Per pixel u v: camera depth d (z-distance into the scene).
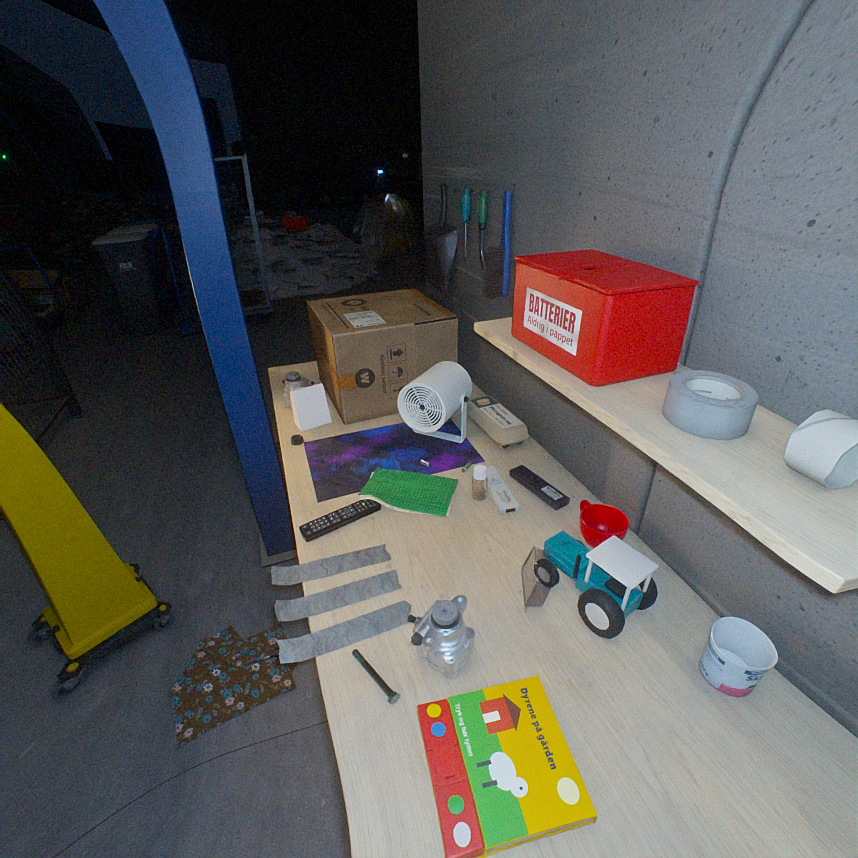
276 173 16.780
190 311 5.685
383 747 0.666
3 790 1.447
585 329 0.734
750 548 0.754
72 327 5.390
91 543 1.558
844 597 0.637
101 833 1.321
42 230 9.761
